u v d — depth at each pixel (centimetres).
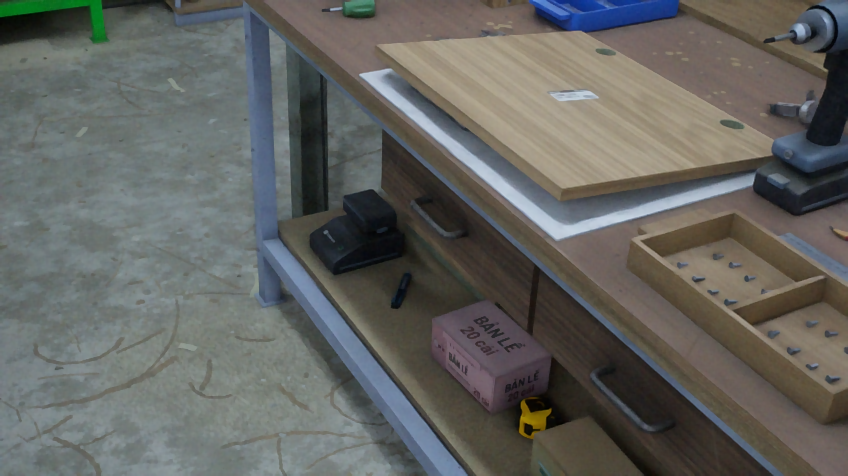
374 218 221.8
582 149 134.6
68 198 285.1
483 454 179.0
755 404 100.8
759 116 157.0
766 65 174.3
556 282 130.6
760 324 111.1
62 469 199.3
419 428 186.5
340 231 227.9
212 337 235.6
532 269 139.6
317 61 175.7
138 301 246.1
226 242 269.3
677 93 157.2
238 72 361.8
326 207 247.9
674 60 174.6
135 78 354.3
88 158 304.9
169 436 208.0
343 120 332.8
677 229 120.5
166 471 199.9
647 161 133.7
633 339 114.0
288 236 235.9
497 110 142.7
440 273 225.6
